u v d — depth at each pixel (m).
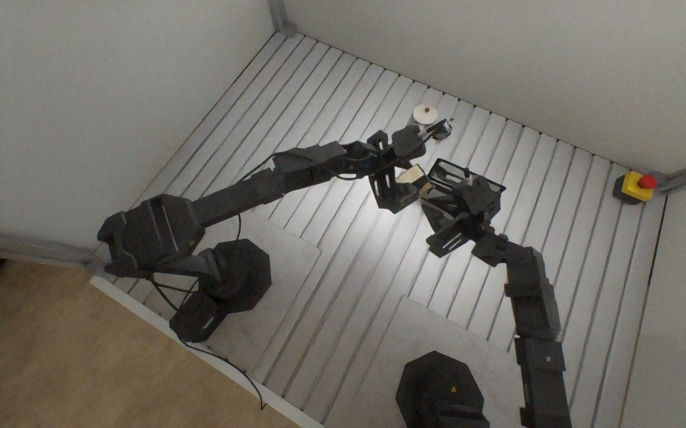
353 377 0.753
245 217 0.885
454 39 0.856
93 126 0.707
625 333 0.777
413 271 0.839
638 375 0.727
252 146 0.982
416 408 0.708
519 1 0.697
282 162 0.462
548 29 0.716
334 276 0.838
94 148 0.734
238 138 0.993
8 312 1.654
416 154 0.458
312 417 0.726
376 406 0.719
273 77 1.087
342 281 0.844
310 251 0.847
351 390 0.744
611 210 0.889
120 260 0.396
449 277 0.831
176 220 0.418
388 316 0.800
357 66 1.087
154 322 0.807
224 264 0.726
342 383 0.754
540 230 0.872
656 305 0.770
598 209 0.899
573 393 0.739
